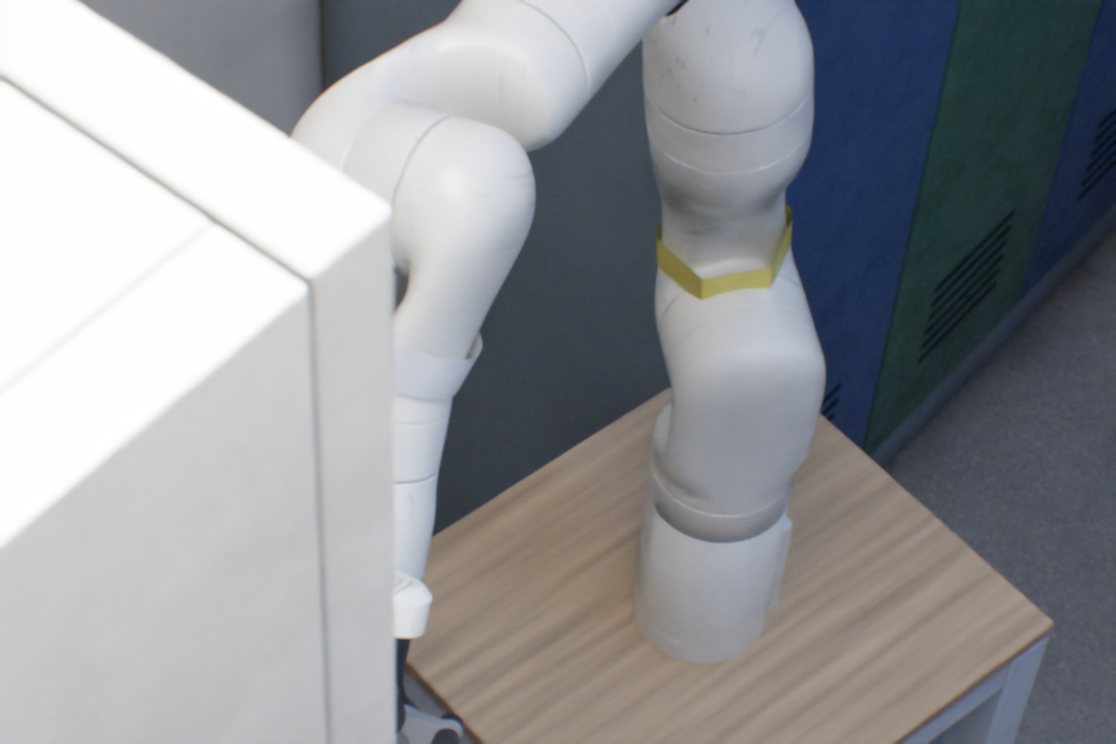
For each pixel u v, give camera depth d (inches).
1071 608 110.92
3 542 13.47
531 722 71.28
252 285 14.54
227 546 15.44
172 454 14.34
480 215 43.07
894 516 75.93
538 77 45.32
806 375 63.54
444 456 106.46
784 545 71.56
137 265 14.59
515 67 45.26
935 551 75.24
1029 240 111.70
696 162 58.06
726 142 57.33
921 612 73.95
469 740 71.85
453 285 43.47
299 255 14.77
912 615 73.88
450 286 43.45
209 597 15.61
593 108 86.03
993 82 96.93
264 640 16.53
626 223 88.71
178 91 15.51
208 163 15.17
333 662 17.78
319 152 43.78
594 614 73.48
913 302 103.55
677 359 63.83
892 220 96.27
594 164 87.86
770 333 62.95
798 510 75.93
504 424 101.88
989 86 96.82
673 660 72.66
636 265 89.82
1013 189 105.99
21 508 13.57
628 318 92.06
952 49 91.58
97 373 14.12
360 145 43.58
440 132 43.46
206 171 15.13
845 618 73.73
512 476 103.91
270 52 92.00
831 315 96.58
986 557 112.30
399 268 44.18
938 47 90.36
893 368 106.14
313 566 16.51
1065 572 111.99
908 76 89.56
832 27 81.93
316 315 14.99
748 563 69.29
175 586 15.20
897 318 103.03
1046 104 103.42
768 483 66.67
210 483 14.86
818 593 74.21
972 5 90.79
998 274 110.76
